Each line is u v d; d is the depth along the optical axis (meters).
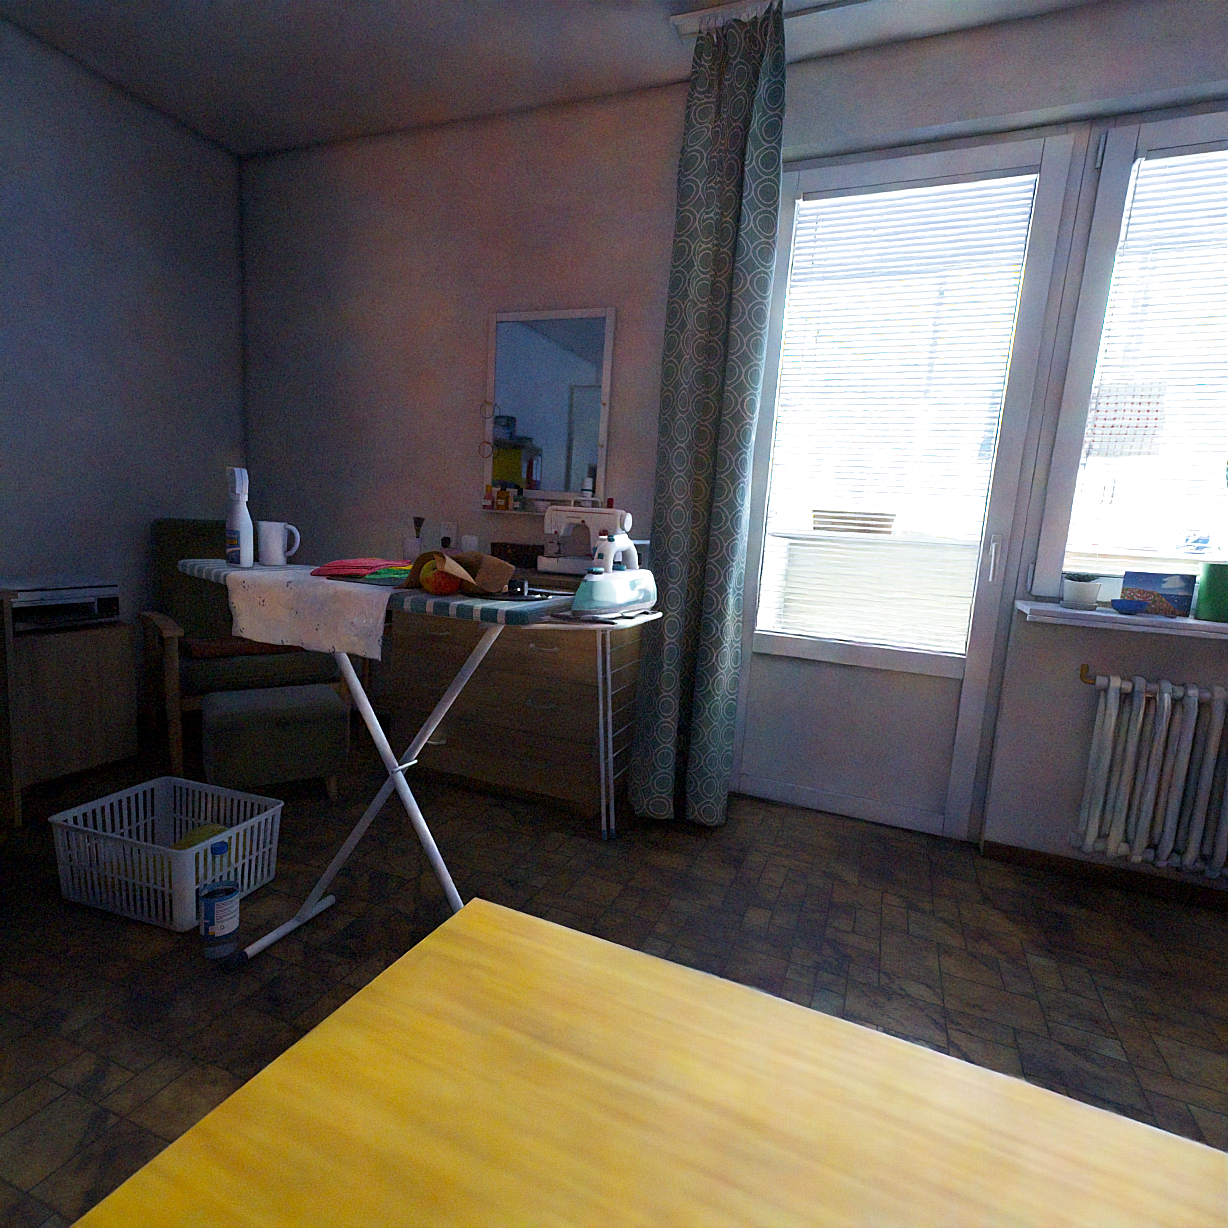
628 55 2.400
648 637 2.373
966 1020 1.594
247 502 3.540
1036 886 2.238
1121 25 2.057
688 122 2.215
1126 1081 1.455
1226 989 1.788
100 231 2.814
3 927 1.712
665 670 2.300
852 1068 0.224
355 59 2.530
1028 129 2.243
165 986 1.538
